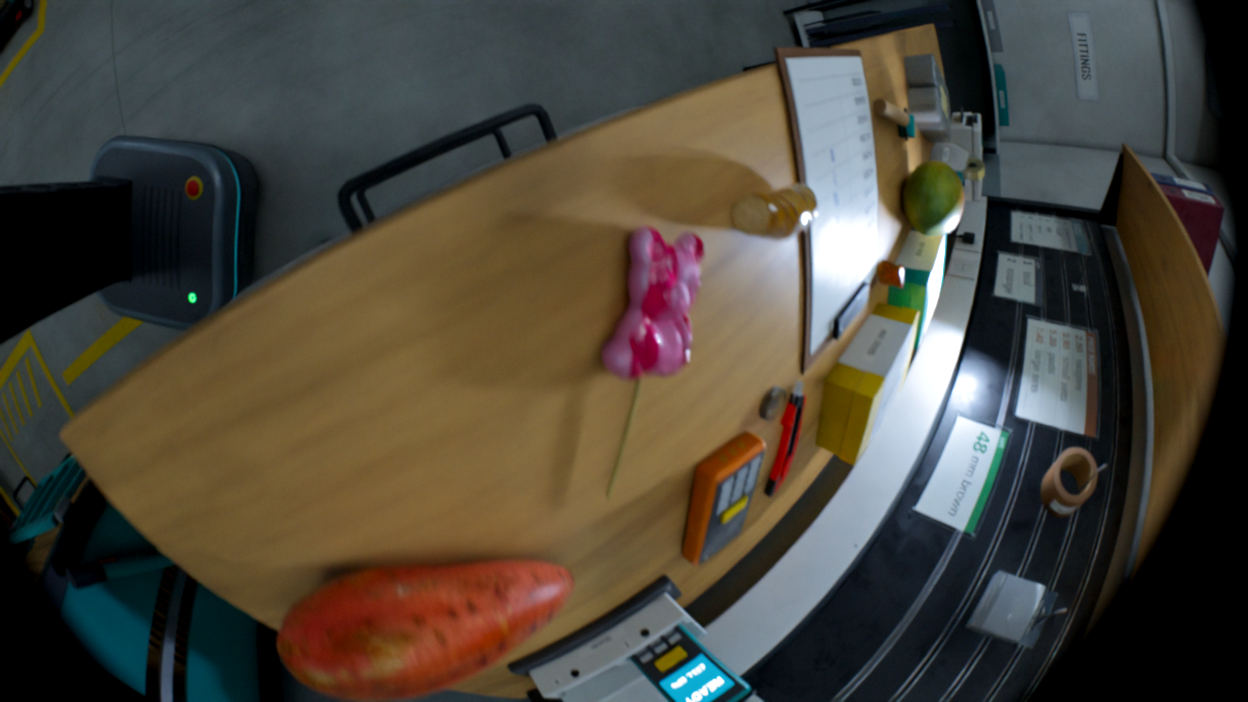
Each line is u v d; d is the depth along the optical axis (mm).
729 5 1464
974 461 289
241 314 112
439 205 153
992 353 421
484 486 176
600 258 195
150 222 422
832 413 381
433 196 160
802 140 274
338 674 53
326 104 804
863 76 347
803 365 333
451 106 974
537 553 201
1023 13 704
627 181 198
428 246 152
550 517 202
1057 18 524
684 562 305
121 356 479
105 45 355
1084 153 604
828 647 184
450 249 157
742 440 281
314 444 130
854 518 336
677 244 202
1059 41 571
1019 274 505
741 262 254
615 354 187
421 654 82
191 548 77
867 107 355
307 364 129
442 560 166
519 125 1078
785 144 269
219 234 524
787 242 285
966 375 431
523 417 184
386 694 58
